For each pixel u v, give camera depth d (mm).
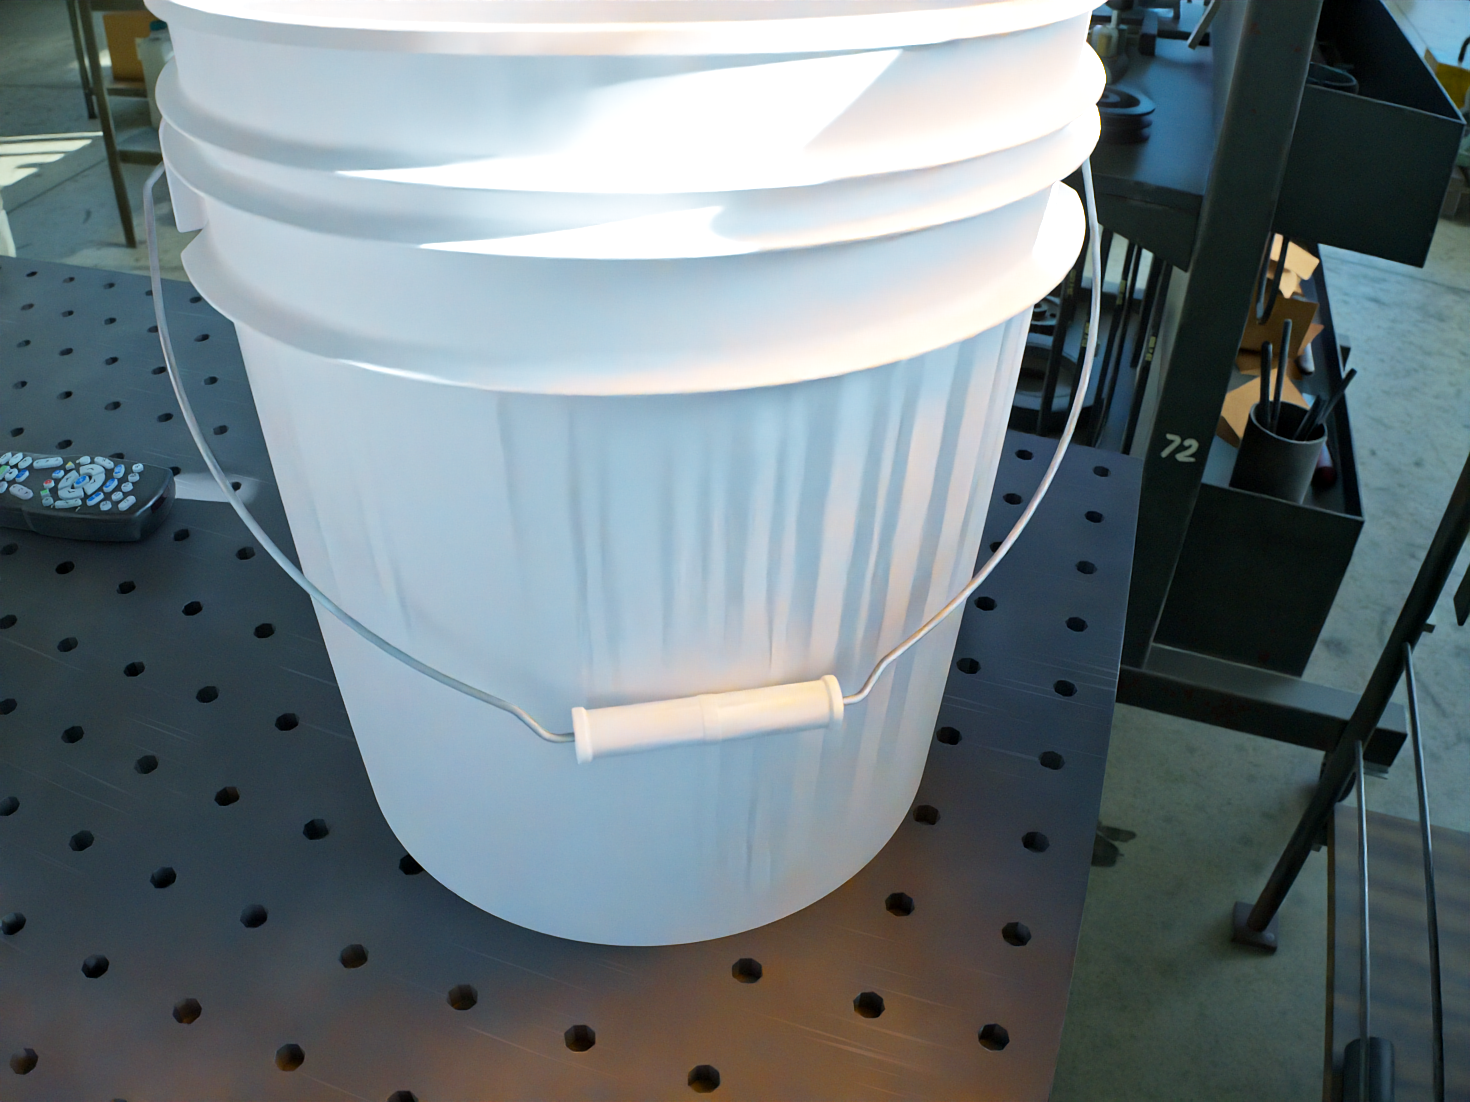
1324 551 1397
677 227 277
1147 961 1395
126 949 456
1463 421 2446
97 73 2619
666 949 476
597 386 293
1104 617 644
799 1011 455
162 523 681
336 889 489
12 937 454
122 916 469
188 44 290
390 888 492
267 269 316
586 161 264
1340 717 1461
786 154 272
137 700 568
